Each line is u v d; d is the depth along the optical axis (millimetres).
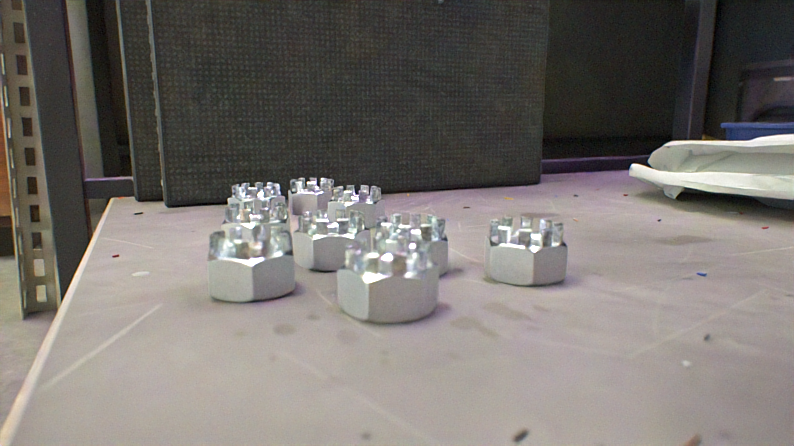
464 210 585
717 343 246
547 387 206
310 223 360
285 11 613
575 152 2151
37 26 657
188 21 577
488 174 756
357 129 670
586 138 2075
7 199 1013
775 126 786
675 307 291
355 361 228
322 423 182
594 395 200
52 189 691
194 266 371
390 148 692
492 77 732
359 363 226
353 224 365
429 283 277
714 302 299
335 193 494
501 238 330
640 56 2196
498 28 723
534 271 321
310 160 654
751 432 178
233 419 185
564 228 493
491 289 321
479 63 721
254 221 429
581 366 223
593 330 260
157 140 635
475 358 231
